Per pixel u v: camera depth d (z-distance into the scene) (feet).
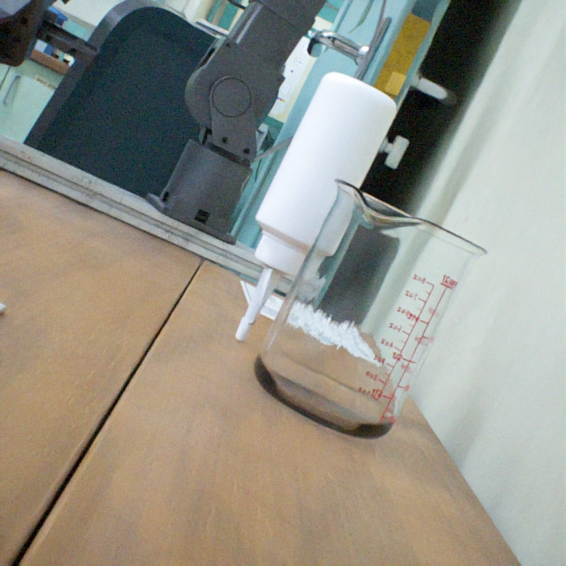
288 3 3.068
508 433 1.791
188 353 1.674
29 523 0.793
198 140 6.312
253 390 1.633
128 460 1.037
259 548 0.970
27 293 1.549
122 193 3.063
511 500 1.636
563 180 2.189
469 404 2.085
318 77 5.962
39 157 2.942
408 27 3.670
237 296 2.635
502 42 3.750
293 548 1.014
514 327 2.039
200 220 3.156
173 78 5.814
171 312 2.142
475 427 1.980
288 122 6.644
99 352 1.407
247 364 1.818
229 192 3.112
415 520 1.331
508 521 1.608
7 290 1.507
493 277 2.362
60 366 1.251
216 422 1.339
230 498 1.071
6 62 2.735
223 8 15.859
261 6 3.064
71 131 5.568
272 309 2.700
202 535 0.935
